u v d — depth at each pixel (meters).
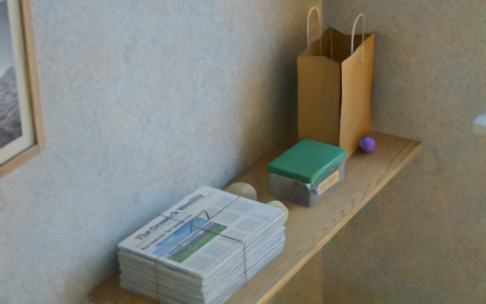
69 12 2.145
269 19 2.786
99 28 2.232
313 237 2.559
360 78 2.846
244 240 2.362
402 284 3.224
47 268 2.246
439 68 2.911
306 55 2.794
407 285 3.217
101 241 2.382
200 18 2.528
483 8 2.791
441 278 3.153
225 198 2.509
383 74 2.995
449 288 3.153
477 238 3.049
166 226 2.412
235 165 2.791
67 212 2.265
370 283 3.276
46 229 2.219
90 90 2.248
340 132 2.790
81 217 2.307
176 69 2.489
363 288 3.295
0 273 2.128
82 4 2.173
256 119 2.833
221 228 2.402
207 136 2.654
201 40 2.549
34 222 2.183
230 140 2.746
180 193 2.605
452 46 2.870
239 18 2.667
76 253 2.317
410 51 2.932
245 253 2.372
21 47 2.038
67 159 2.231
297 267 2.475
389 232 3.177
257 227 2.405
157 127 2.473
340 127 2.784
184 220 2.432
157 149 2.490
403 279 3.216
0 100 2.019
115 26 2.274
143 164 2.456
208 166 2.685
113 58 2.290
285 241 2.547
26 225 2.165
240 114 2.761
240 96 2.744
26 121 2.090
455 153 2.983
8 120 2.047
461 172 2.996
